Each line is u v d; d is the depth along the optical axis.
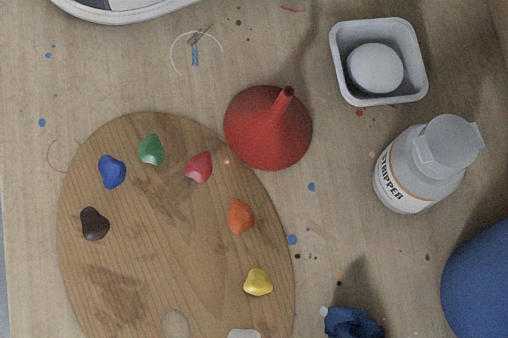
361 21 0.852
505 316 0.657
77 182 0.812
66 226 0.795
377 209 0.805
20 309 0.768
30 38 0.877
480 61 0.868
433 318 0.762
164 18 0.887
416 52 0.839
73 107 0.847
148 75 0.861
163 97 0.851
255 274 0.772
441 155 0.699
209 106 0.848
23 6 0.892
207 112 0.845
